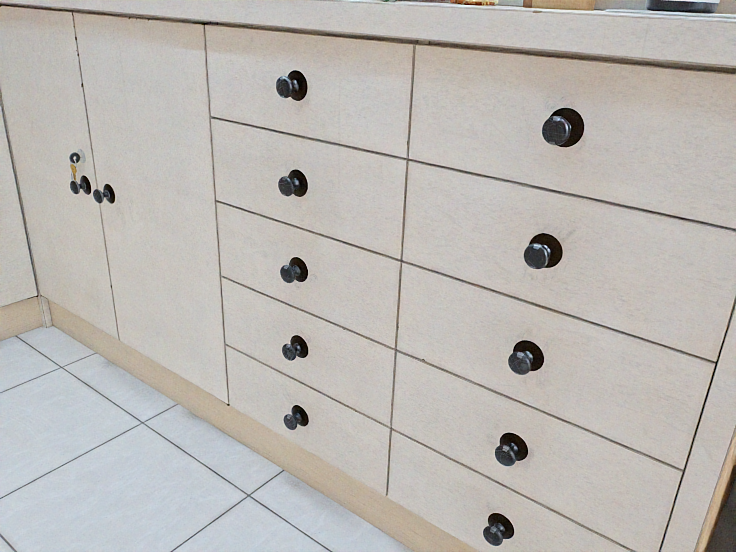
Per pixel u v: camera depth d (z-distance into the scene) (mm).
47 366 1634
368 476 1120
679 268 686
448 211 847
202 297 1271
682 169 655
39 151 1511
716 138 627
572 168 726
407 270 922
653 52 625
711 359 694
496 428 909
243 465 1324
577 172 723
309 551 1128
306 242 1036
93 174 1389
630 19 629
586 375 795
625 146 682
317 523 1187
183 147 1161
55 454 1334
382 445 1072
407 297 938
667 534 792
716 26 586
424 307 923
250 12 938
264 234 1095
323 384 1119
